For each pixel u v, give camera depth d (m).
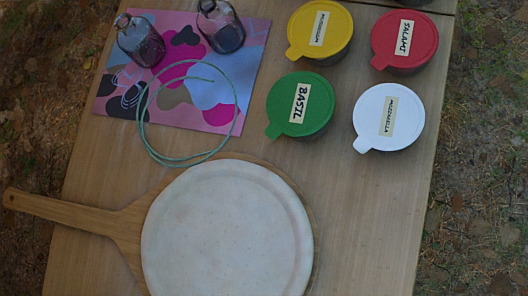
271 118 0.794
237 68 0.871
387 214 0.820
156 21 0.894
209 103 0.857
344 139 0.846
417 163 0.838
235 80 0.866
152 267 0.775
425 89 0.865
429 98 0.862
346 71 0.872
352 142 0.845
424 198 0.826
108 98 0.861
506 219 1.682
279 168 0.836
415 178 0.833
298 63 0.876
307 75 0.810
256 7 0.901
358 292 0.793
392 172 0.835
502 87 1.780
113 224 0.800
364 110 0.798
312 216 0.816
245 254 0.792
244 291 0.779
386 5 0.904
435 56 0.879
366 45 0.883
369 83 0.868
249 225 0.802
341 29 0.828
